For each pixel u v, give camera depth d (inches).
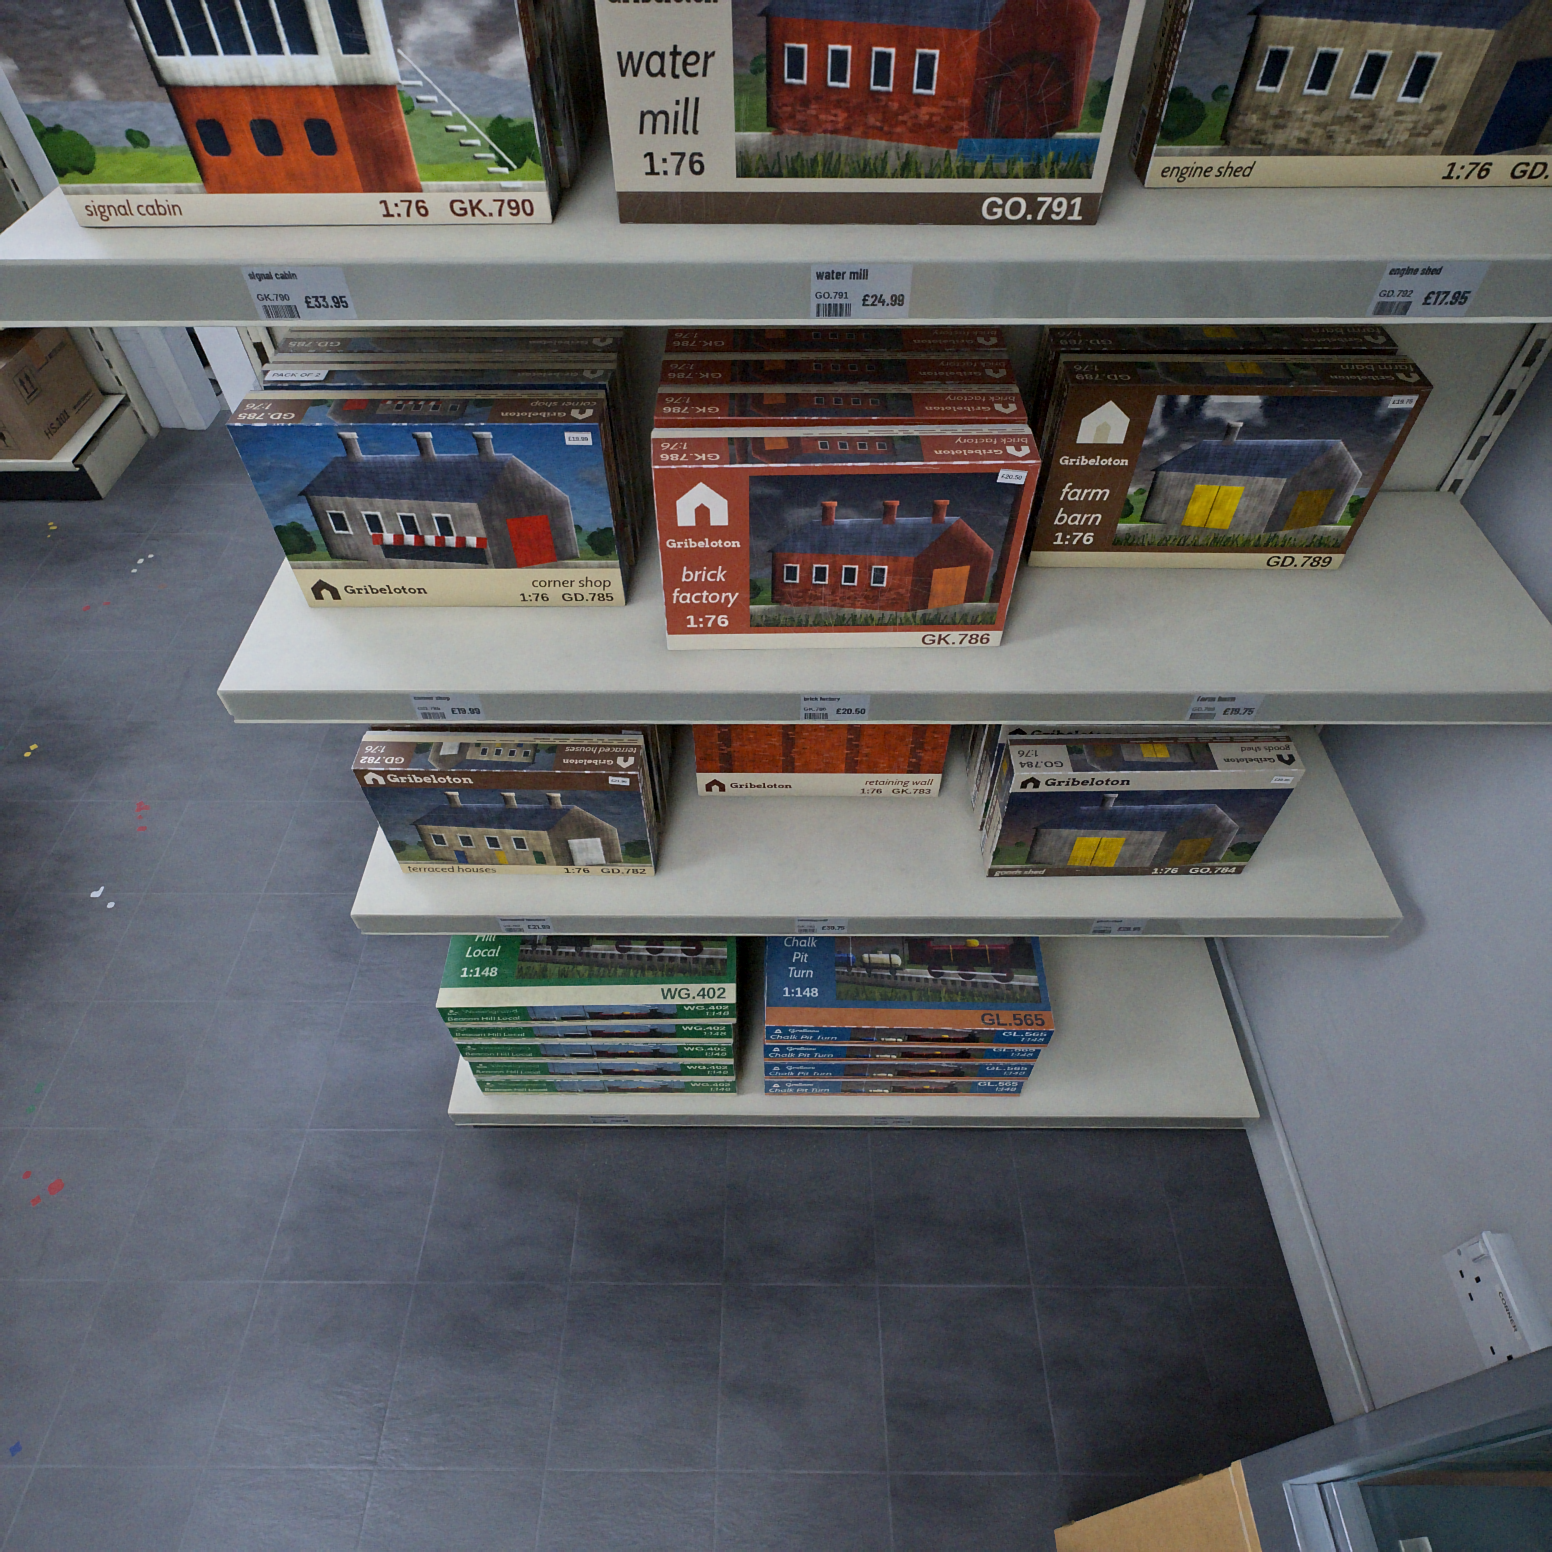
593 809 42.81
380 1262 58.64
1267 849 47.40
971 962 54.26
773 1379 54.69
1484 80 24.47
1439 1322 45.51
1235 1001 64.81
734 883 46.34
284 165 24.05
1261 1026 62.33
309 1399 54.22
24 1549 50.13
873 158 23.84
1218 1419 53.37
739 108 23.12
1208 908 45.31
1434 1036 45.89
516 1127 63.48
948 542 32.31
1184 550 37.90
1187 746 41.63
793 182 24.28
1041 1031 51.84
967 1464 52.16
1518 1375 17.88
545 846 44.95
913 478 30.52
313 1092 65.30
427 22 21.93
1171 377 33.23
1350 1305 52.59
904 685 34.57
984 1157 62.34
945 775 50.47
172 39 22.13
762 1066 60.47
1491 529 42.26
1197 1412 53.58
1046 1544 50.01
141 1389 54.57
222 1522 50.78
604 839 44.45
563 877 46.61
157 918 73.95
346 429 31.84
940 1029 51.90
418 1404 54.04
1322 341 34.73
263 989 70.14
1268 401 33.28
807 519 31.62
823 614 34.55
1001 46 22.10
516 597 36.99
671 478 30.49
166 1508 51.17
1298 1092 57.88
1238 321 24.35
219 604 96.85
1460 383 38.35
